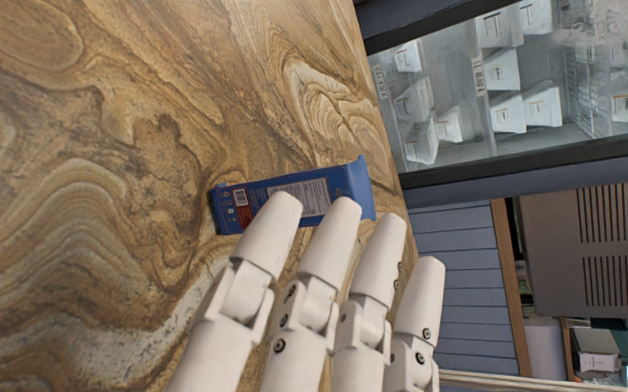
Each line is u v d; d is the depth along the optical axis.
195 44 0.248
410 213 1.389
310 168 0.377
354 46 0.580
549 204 1.206
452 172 1.012
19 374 0.136
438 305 0.113
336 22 0.519
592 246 1.206
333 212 0.106
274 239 0.089
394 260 0.111
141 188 0.194
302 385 0.076
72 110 0.167
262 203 0.214
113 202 0.179
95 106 0.178
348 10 0.580
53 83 0.162
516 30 0.917
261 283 0.085
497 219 1.255
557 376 1.450
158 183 0.204
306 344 0.082
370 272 0.107
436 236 1.385
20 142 0.147
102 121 0.180
